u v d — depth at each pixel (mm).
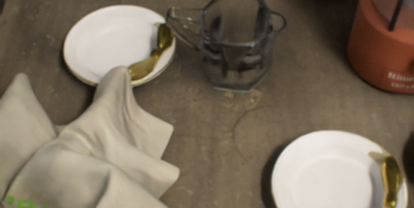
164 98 647
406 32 579
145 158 526
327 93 650
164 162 539
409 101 642
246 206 565
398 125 623
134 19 703
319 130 619
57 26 716
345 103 641
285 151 577
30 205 536
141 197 480
